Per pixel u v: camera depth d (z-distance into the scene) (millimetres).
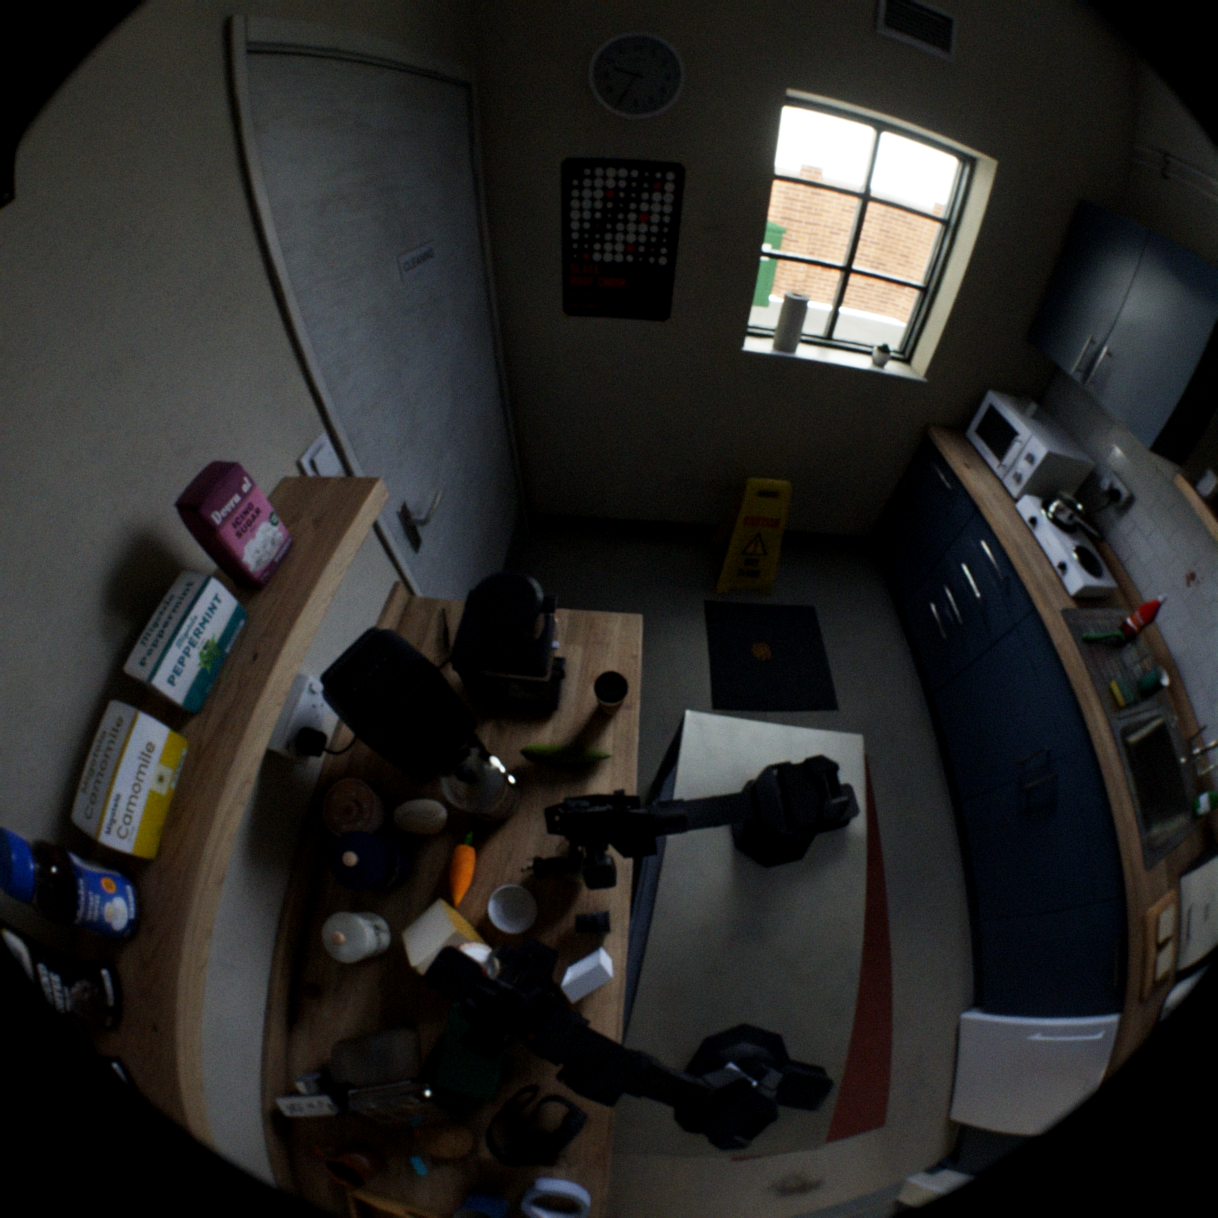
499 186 1203
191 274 341
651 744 1671
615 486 2232
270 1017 353
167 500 380
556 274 1451
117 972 120
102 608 288
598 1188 230
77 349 216
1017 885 876
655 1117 412
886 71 754
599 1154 292
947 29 536
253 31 206
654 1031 550
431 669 612
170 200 263
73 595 249
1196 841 393
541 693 869
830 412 1797
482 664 724
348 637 812
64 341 196
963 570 1521
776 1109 236
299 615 429
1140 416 806
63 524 235
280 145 394
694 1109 246
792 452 1984
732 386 1758
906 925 1118
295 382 595
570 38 815
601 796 610
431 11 547
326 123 462
